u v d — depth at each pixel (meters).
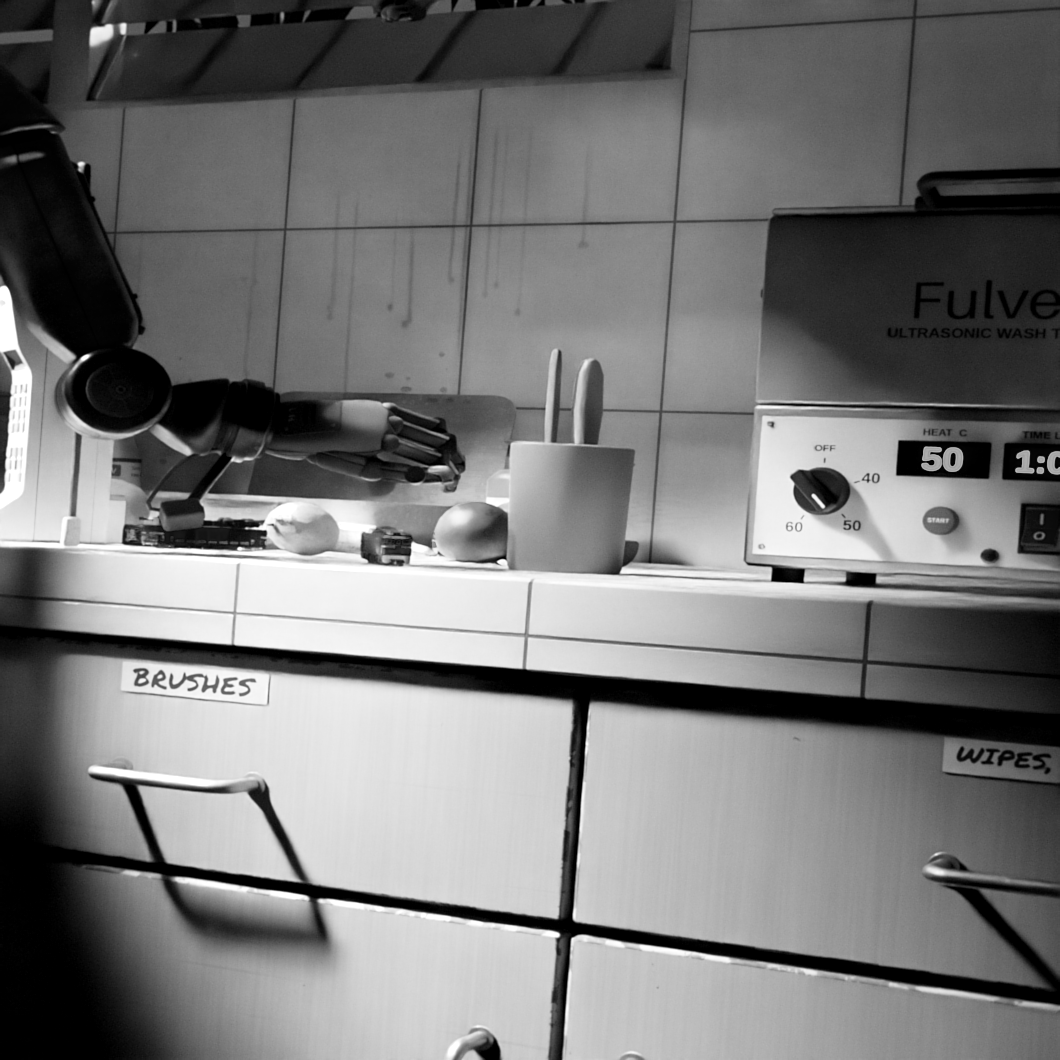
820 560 1.398
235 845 1.328
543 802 1.234
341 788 1.295
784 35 1.829
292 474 2.013
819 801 1.159
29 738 1.403
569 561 1.391
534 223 1.932
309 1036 1.300
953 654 1.120
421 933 1.267
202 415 1.377
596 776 1.219
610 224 1.898
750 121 1.841
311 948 1.301
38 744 1.399
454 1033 1.256
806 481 1.375
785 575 1.421
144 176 2.129
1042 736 1.106
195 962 1.339
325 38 2.118
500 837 1.246
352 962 1.288
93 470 1.524
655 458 1.873
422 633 1.263
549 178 1.926
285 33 2.145
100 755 1.377
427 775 1.268
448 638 1.255
